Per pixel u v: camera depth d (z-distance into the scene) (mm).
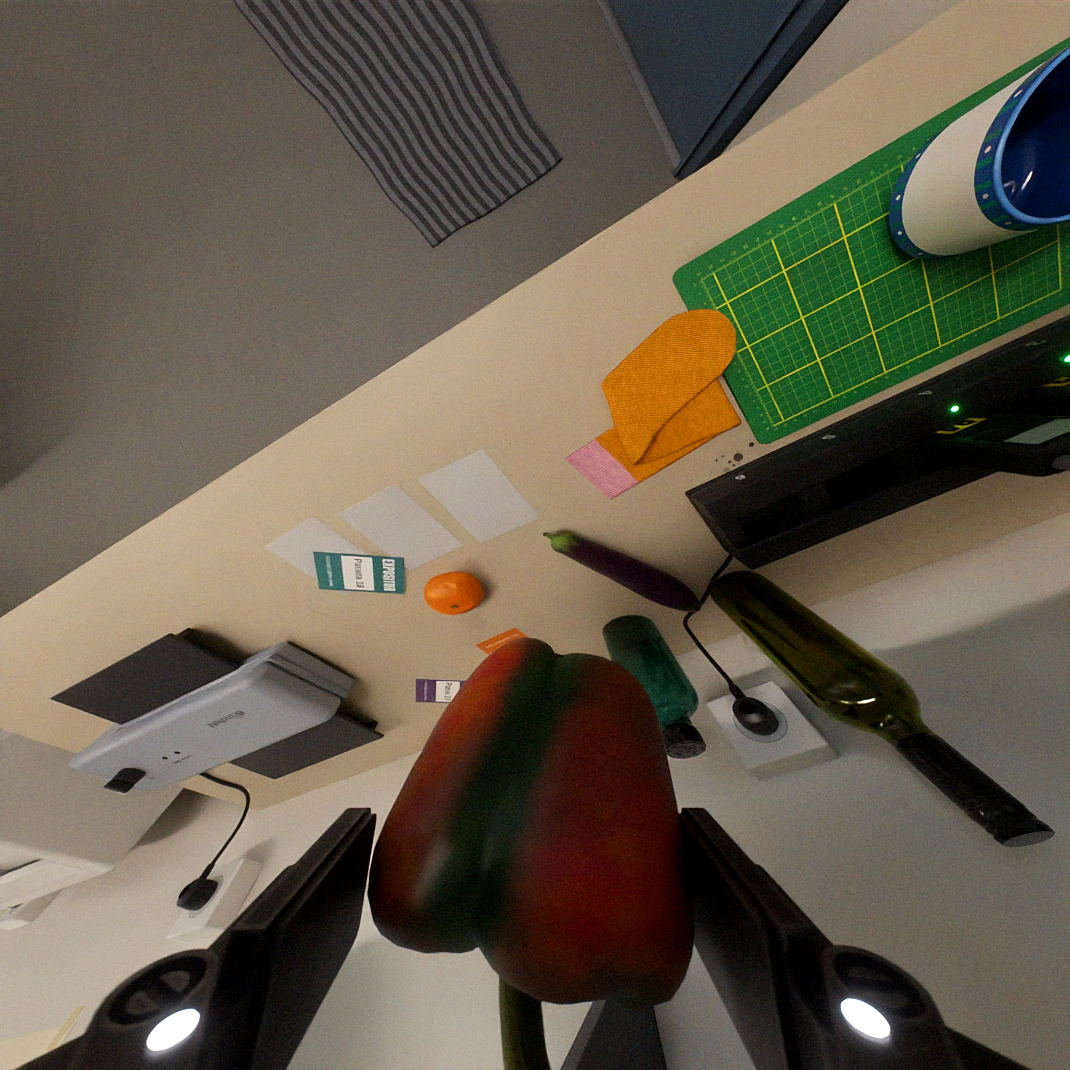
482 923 67
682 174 890
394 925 71
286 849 590
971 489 414
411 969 369
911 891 262
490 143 853
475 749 88
